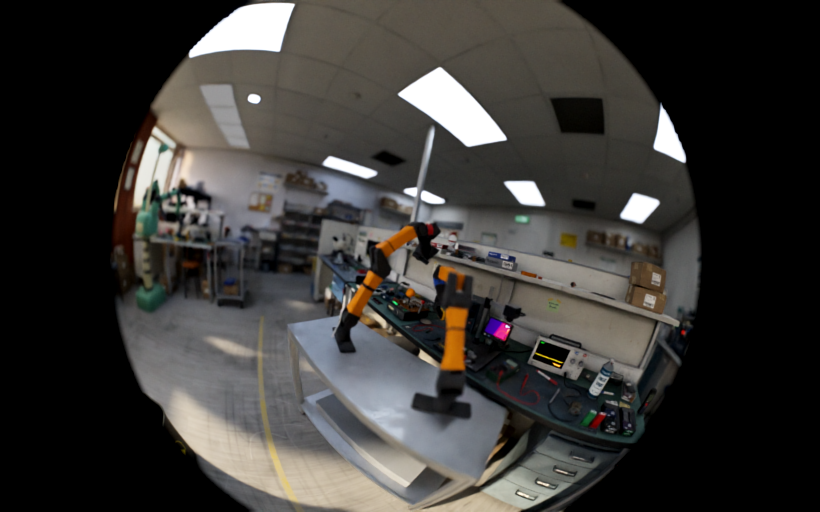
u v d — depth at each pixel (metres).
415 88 1.197
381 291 1.422
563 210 2.962
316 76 1.009
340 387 0.471
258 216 3.236
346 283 1.585
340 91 1.286
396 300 1.192
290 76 0.921
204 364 0.633
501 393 0.478
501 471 0.354
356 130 2.125
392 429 0.349
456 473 0.208
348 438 0.575
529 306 0.935
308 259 3.882
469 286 0.596
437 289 0.860
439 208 6.136
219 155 2.196
